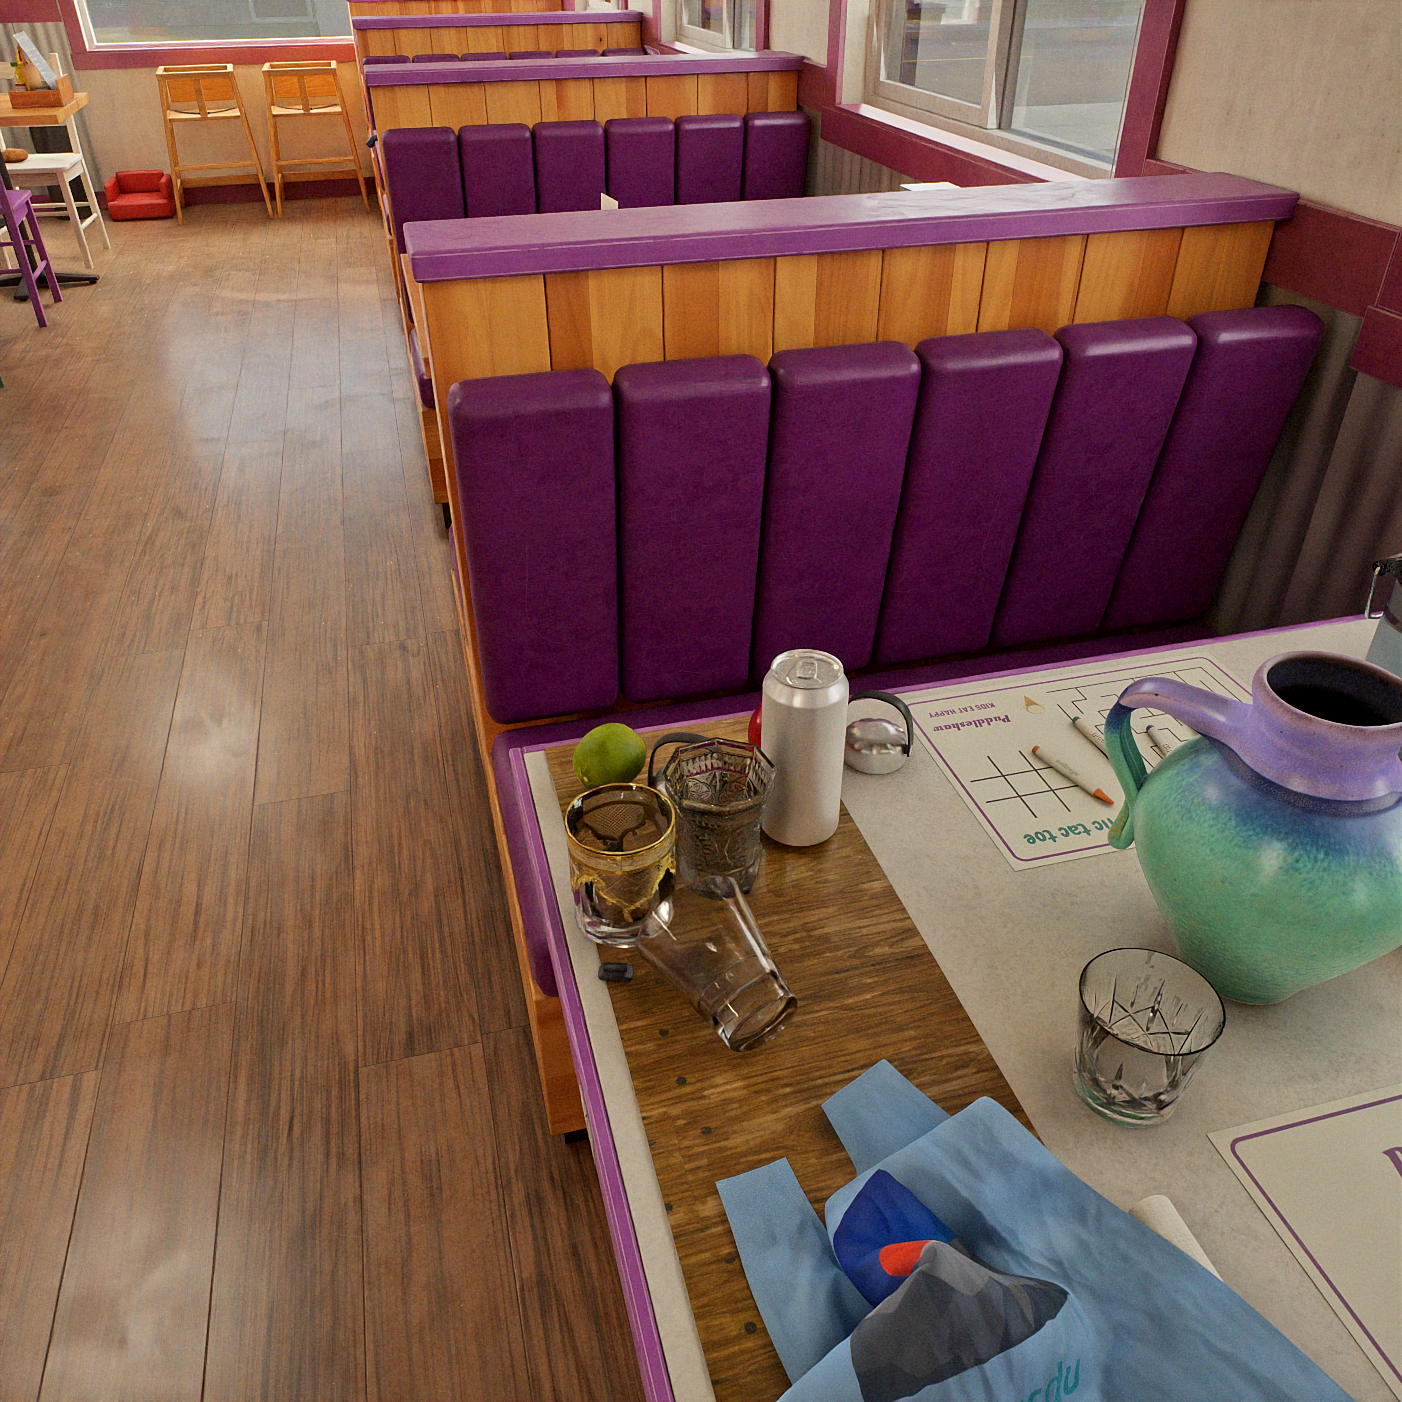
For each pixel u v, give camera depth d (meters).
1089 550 1.647
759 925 0.867
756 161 3.121
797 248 1.394
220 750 2.318
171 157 6.242
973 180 2.336
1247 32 1.595
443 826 2.118
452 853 2.056
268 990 1.795
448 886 1.986
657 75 3.059
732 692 1.768
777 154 3.123
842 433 1.403
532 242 1.321
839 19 2.856
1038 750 1.038
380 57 4.475
